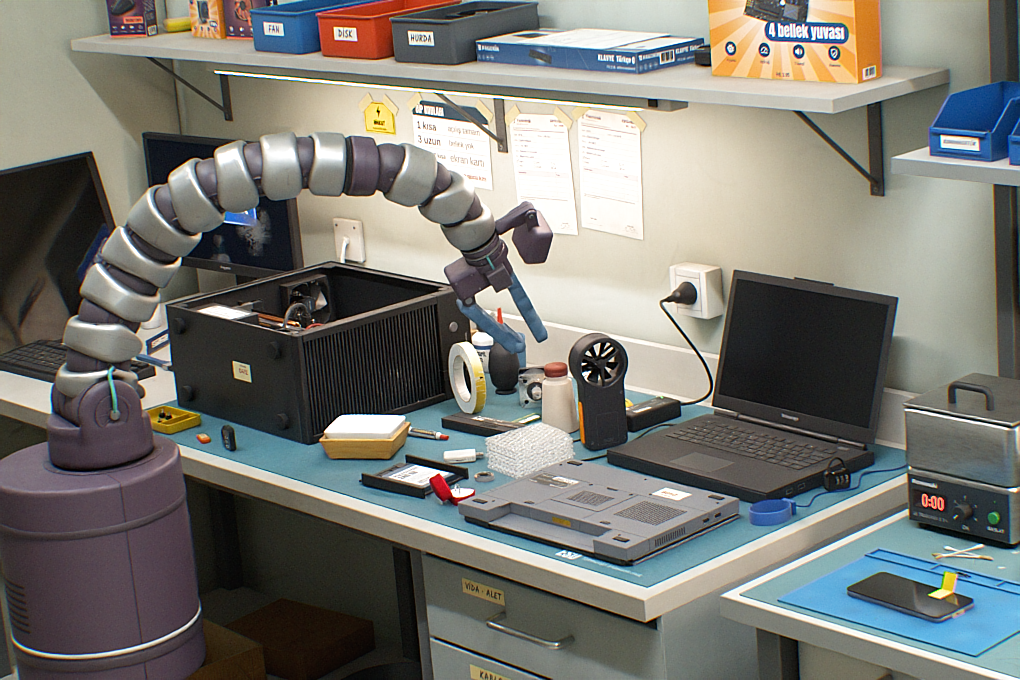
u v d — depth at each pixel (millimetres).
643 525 3050
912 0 3209
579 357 3433
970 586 2788
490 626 3117
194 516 4862
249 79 4478
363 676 4161
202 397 3849
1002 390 2982
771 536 3058
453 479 3389
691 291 3614
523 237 3439
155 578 3318
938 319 3310
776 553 3047
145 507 3288
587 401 3454
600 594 2938
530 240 3420
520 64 3577
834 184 3399
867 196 3356
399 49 3721
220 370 3783
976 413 2896
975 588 2780
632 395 3751
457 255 4117
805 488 3208
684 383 3714
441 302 3774
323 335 3617
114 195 4612
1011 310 3143
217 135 4610
